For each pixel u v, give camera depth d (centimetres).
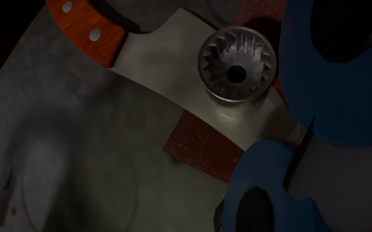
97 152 16.0
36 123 17.5
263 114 13.6
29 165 17.0
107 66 15.5
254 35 10.2
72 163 16.2
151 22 16.8
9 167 17.5
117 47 15.5
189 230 13.9
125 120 15.9
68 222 15.6
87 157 16.1
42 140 17.1
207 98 14.3
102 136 16.1
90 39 15.9
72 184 16.0
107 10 17.8
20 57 19.1
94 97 16.7
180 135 14.7
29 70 18.6
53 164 16.6
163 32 15.6
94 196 15.5
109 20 16.0
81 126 16.6
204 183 14.2
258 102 11.2
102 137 16.1
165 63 15.2
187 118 14.8
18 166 17.3
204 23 15.3
